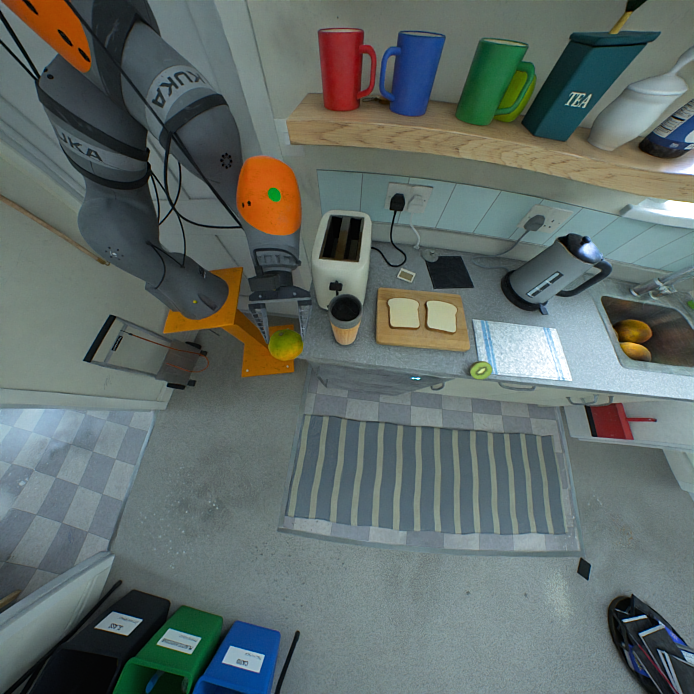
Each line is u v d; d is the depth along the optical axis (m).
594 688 0.774
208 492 1.136
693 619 0.862
